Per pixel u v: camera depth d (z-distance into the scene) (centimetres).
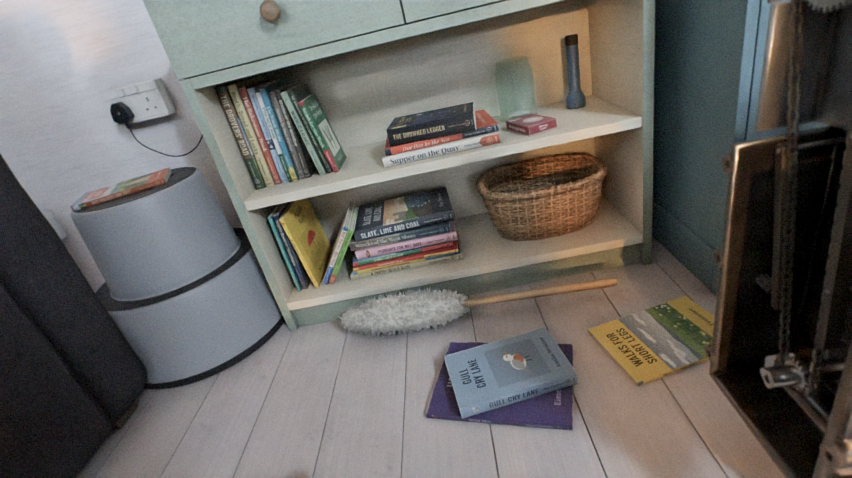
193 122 113.1
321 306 103.0
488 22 100.6
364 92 107.2
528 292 89.4
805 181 42.8
